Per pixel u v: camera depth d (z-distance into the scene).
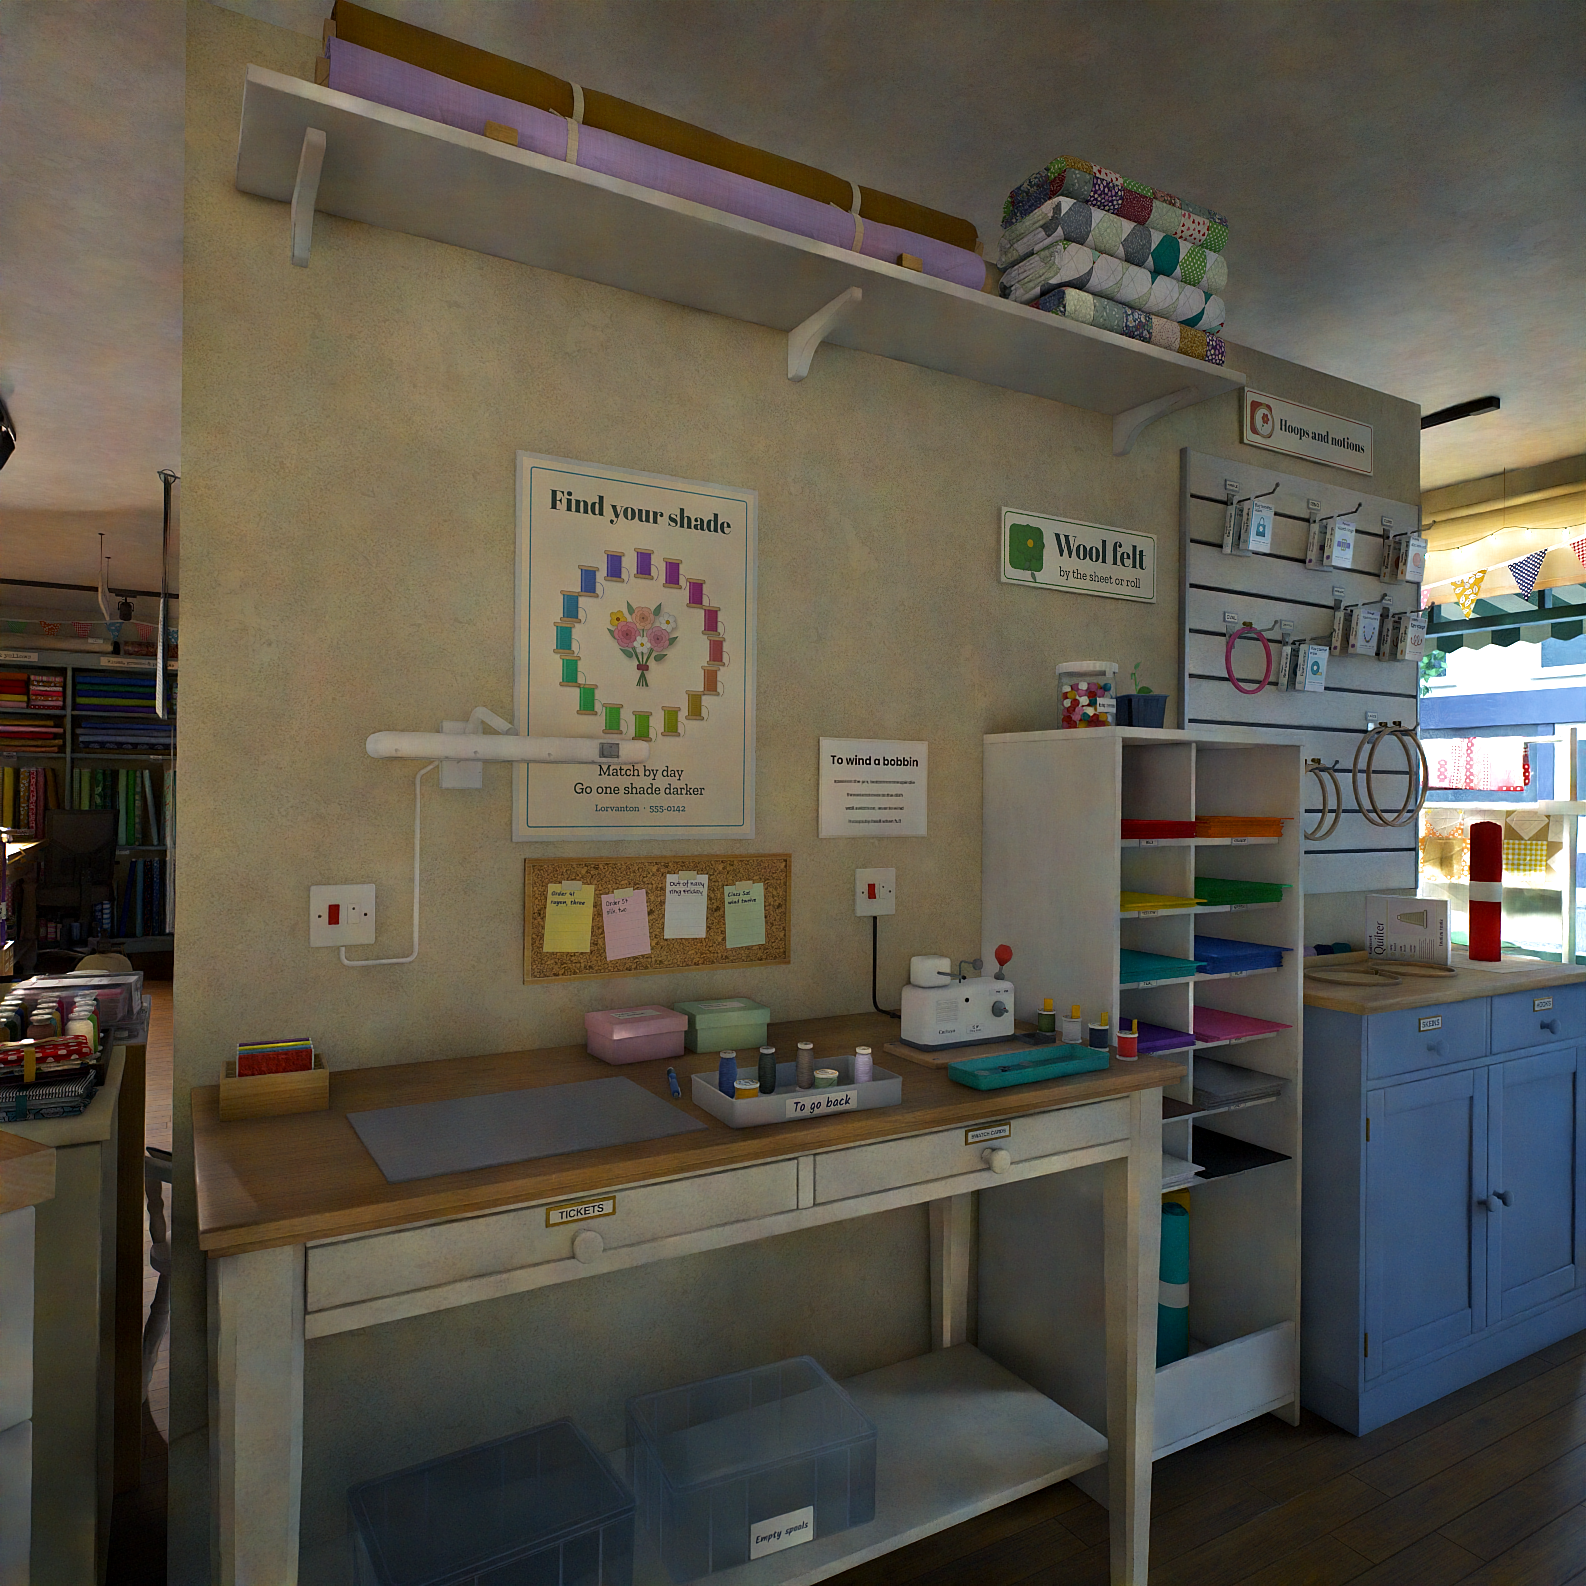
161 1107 4.017
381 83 1.316
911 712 2.016
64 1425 1.376
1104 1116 1.542
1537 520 4.114
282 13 1.798
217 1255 0.965
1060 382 2.093
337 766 1.517
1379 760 2.725
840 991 1.938
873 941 1.961
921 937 2.029
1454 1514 1.797
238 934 1.456
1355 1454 1.959
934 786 2.043
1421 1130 2.120
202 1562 1.436
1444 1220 2.161
